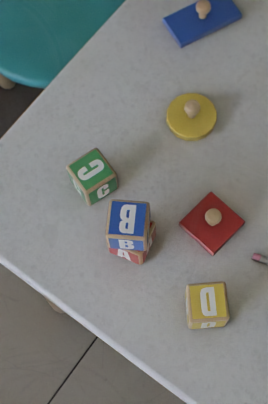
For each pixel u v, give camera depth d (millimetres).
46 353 1176
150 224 682
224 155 740
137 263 708
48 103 755
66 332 1184
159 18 779
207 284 669
